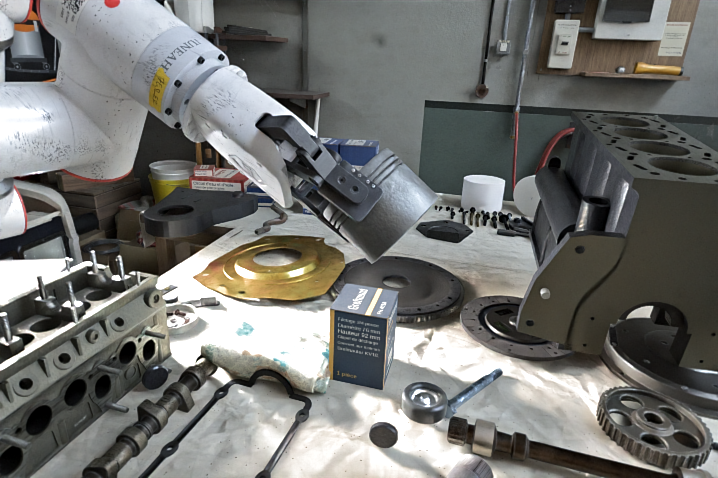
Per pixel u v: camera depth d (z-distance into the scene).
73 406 0.577
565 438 0.618
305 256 1.074
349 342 0.680
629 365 0.738
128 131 0.450
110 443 0.582
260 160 0.348
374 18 2.519
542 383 0.723
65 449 0.571
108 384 0.636
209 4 2.494
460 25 2.430
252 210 1.427
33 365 0.532
